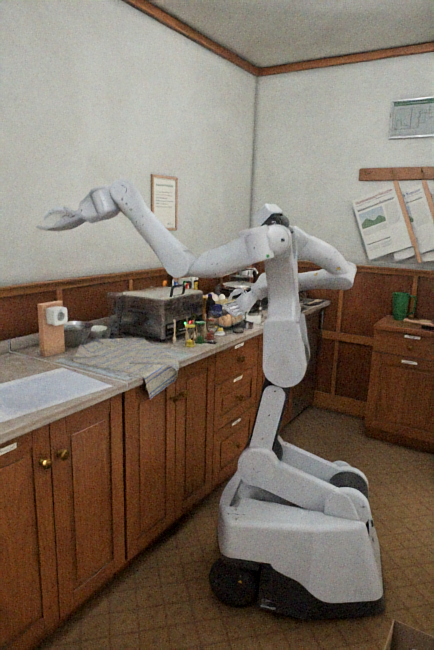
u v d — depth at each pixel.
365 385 3.493
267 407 1.781
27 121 1.986
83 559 1.651
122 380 1.705
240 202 3.584
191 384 2.086
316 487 1.756
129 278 2.622
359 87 3.165
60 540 1.540
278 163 3.554
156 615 1.742
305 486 1.767
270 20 2.630
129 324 2.317
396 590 1.891
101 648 1.604
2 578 1.370
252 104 3.533
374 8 2.446
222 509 1.766
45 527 1.478
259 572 1.967
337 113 3.268
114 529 1.768
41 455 1.425
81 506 1.605
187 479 2.170
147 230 1.546
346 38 2.860
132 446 1.790
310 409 3.669
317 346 3.639
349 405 3.568
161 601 1.806
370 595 1.685
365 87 3.145
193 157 3.004
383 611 1.712
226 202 3.414
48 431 1.435
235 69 3.272
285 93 3.434
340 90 3.231
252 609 1.781
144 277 2.754
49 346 1.961
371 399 3.099
